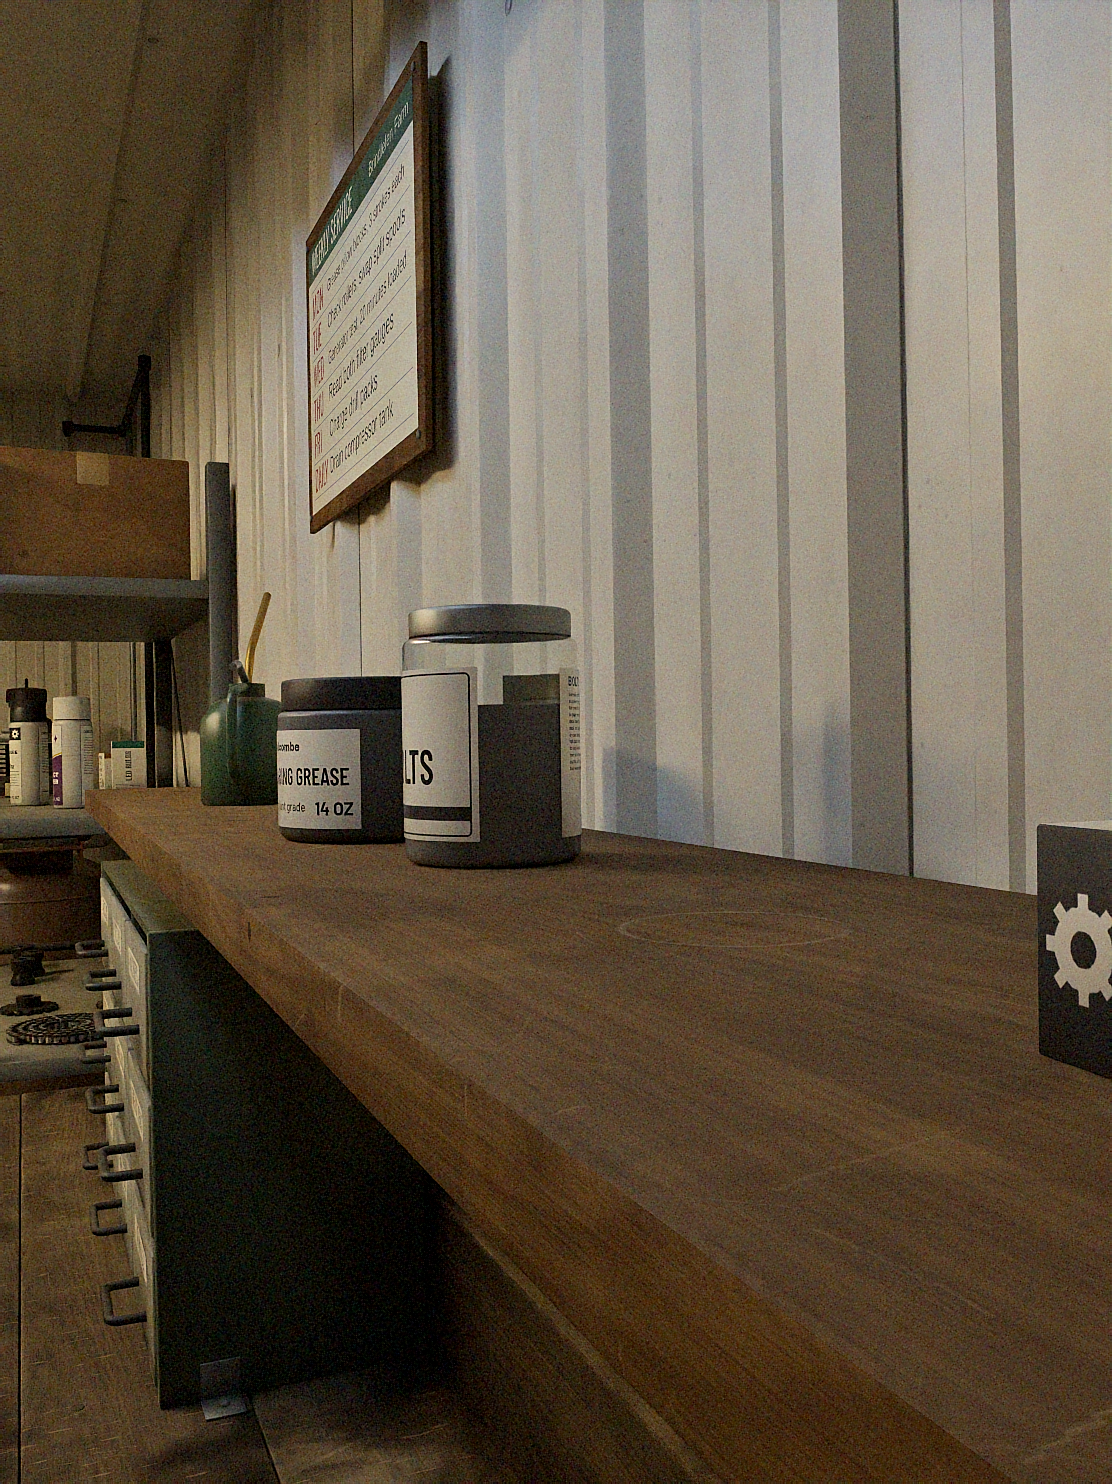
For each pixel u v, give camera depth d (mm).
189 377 2619
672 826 716
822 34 537
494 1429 883
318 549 1549
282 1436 907
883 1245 138
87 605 2092
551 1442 785
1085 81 429
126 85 1945
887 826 526
